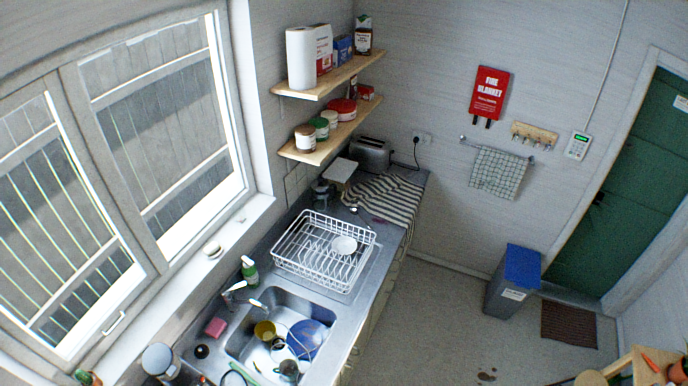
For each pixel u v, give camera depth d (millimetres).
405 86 1764
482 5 1290
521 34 1288
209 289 1170
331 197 1824
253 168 1394
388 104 1887
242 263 1339
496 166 1723
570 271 2144
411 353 1952
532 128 1540
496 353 1907
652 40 933
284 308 1439
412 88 1753
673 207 1419
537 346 1910
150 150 2330
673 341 1184
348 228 1637
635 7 896
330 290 1352
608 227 1785
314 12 1259
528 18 1221
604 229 1796
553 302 2179
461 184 2002
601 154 1418
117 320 859
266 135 1255
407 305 2251
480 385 1736
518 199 1863
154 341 915
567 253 2085
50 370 585
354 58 1493
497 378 1761
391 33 1596
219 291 1219
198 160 2919
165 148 2480
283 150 1362
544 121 1496
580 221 1882
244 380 990
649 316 1547
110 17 503
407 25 1529
